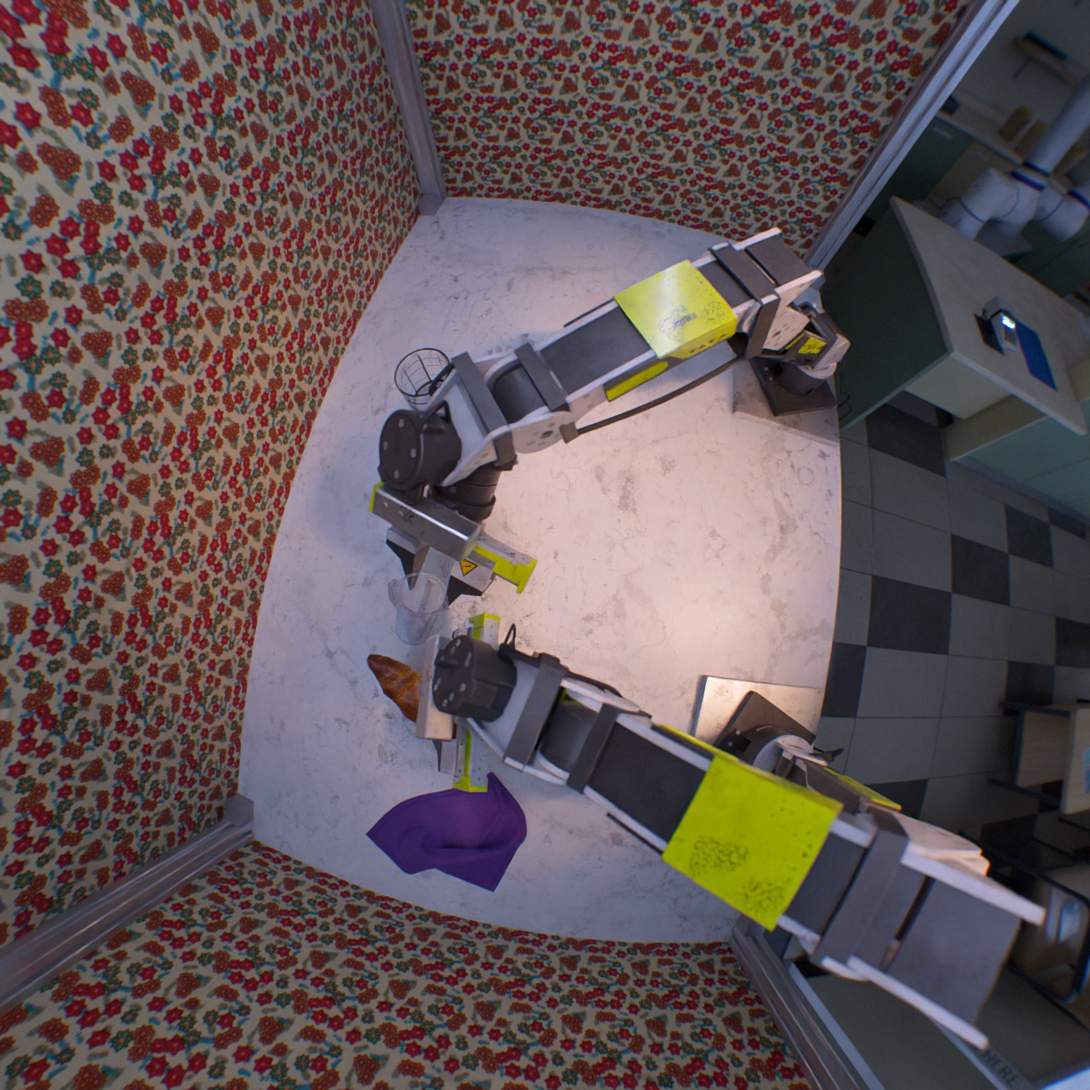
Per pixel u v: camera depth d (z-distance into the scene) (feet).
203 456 1.265
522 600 1.815
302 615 1.796
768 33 0.934
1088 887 2.088
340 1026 0.723
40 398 0.571
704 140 1.604
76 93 0.362
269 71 0.774
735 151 1.612
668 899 1.515
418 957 1.155
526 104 1.585
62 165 0.414
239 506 1.546
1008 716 4.085
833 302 4.873
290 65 0.829
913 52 0.766
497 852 1.484
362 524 1.882
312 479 1.930
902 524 4.747
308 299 1.615
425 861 1.448
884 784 4.020
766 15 0.865
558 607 1.808
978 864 0.329
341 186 1.468
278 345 1.528
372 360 2.064
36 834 0.553
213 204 0.879
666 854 0.588
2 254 0.382
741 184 1.822
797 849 0.450
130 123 0.501
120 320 0.738
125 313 0.746
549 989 1.103
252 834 1.536
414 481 0.955
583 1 0.981
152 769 1.050
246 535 1.628
